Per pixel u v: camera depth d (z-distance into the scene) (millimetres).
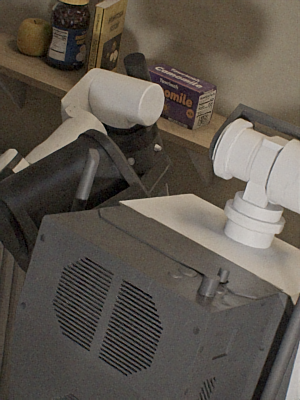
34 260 990
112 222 1014
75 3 2115
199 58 2084
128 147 1646
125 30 2155
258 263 1030
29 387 1029
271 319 976
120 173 1180
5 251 2384
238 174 1074
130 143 1640
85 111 1566
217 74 2074
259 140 1065
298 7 1942
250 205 1064
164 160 1746
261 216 1064
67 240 965
